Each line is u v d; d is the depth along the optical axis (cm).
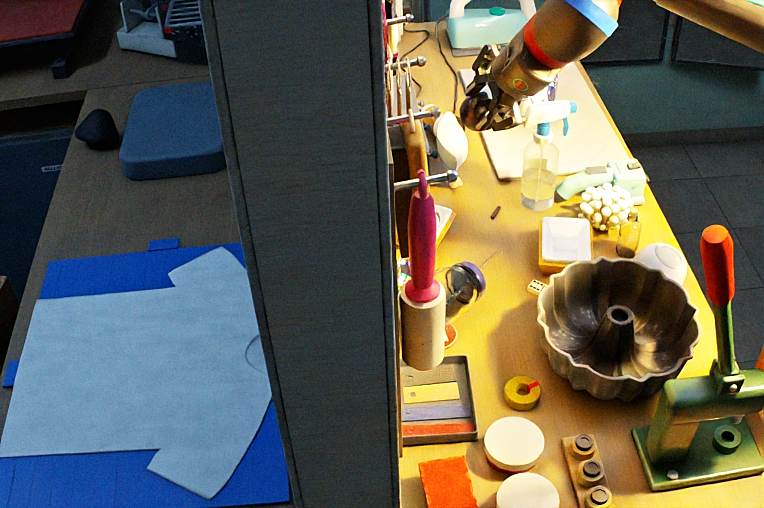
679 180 311.1
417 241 83.4
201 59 215.7
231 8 54.0
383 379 80.3
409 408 130.0
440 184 171.5
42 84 215.4
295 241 67.9
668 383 110.6
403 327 92.1
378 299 73.1
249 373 138.2
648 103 313.4
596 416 127.6
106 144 187.4
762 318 257.5
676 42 292.6
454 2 206.1
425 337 91.2
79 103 235.0
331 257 69.4
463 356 135.4
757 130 325.3
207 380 137.5
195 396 135.1
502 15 208.4
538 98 177.0
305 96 59.0
